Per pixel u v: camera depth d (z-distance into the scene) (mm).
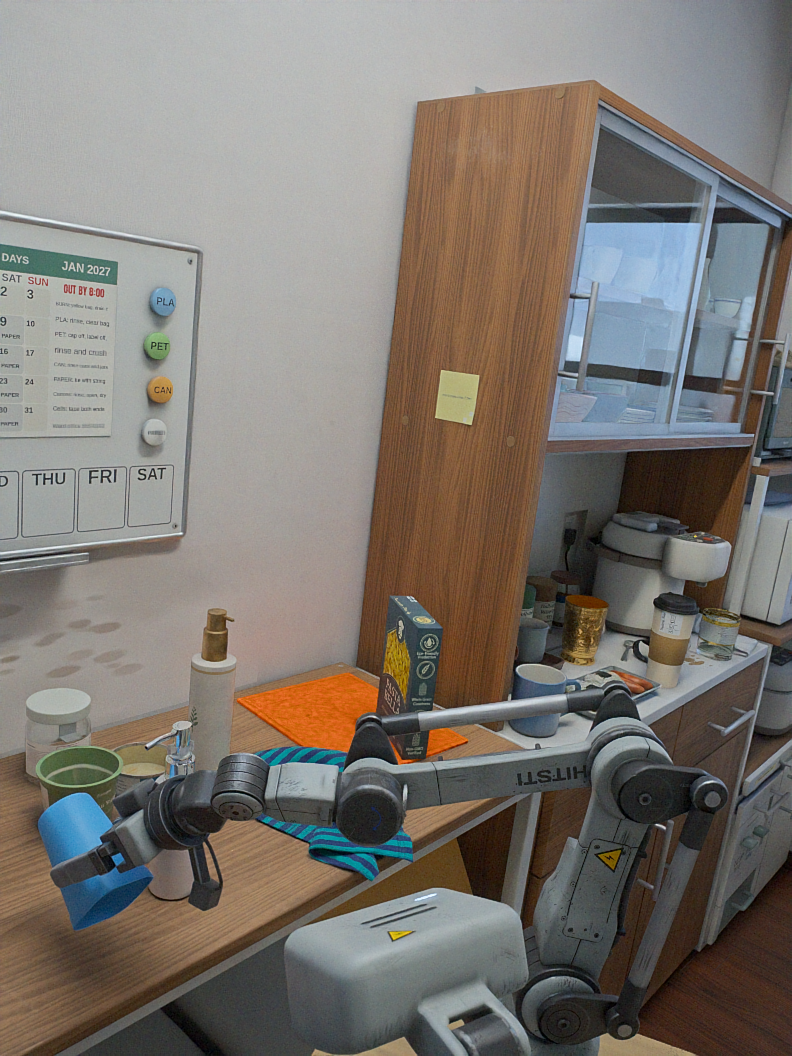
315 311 1258
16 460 966
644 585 1821
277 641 1361
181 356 1096
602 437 1343
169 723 1174
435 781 652
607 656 1707
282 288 1203
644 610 1833
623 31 1680
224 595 1256
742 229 1831
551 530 1880
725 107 2083
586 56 1608
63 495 1019
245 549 1266
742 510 1906
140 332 1044
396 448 1393
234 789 622
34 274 931
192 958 746
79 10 908
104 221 986
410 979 332
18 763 1027
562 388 1567
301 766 644
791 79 2342
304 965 349
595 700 671
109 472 1058
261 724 1203
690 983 2025
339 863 900
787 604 1955
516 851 1216
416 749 1141
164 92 1003
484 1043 314
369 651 1480
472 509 1300
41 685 1067
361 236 1291
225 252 1119
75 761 945
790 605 1978
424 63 1302
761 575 1965
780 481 2473
